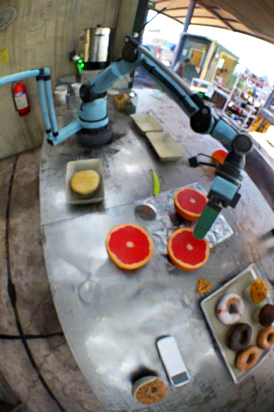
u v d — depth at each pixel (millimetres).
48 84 298
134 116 725
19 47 629
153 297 349
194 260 353
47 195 450
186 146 699
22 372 516
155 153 619
